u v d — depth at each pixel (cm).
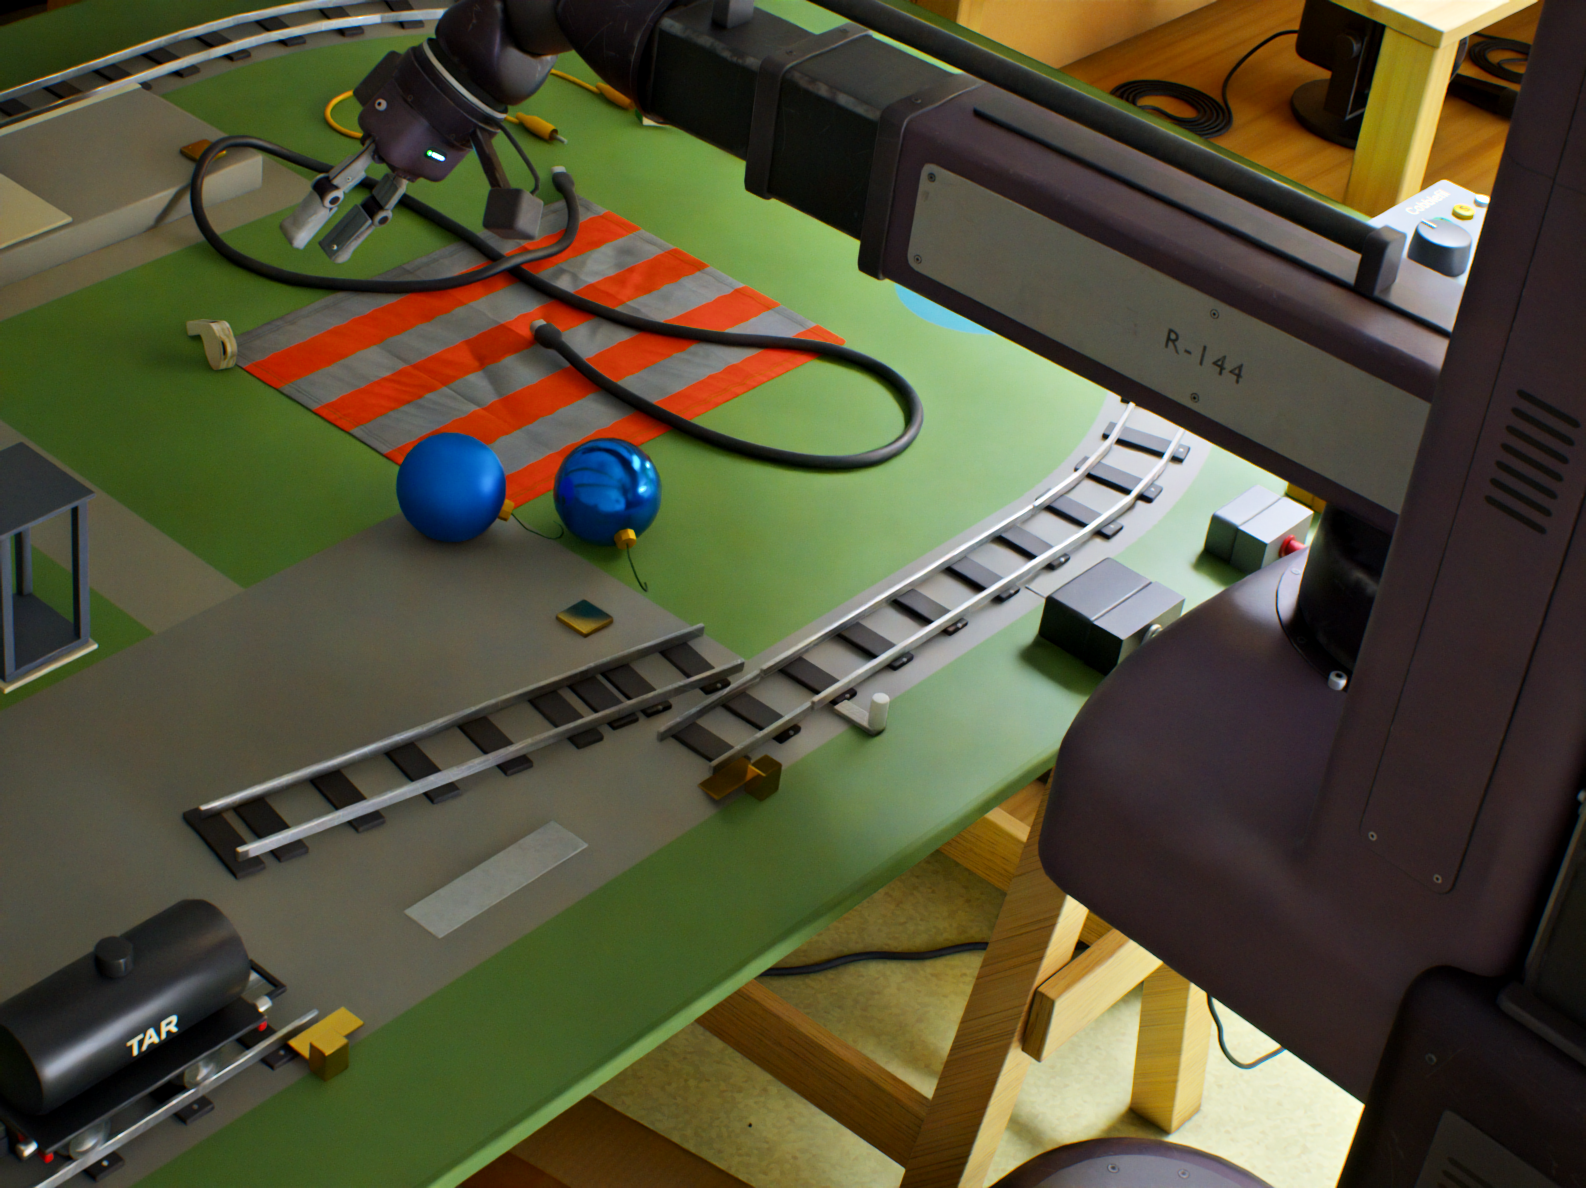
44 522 157.3
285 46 207.2
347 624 153.4
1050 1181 197.0
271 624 152.6
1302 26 246.9
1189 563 167.7
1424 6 203.1
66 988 117.0
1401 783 119.7
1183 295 138.6
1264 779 131.4
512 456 167.9
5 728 143.1
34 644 147.5
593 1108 214.4
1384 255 134.9
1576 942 116.7
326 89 202.5
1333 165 244.5
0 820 137.6
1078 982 200.6
